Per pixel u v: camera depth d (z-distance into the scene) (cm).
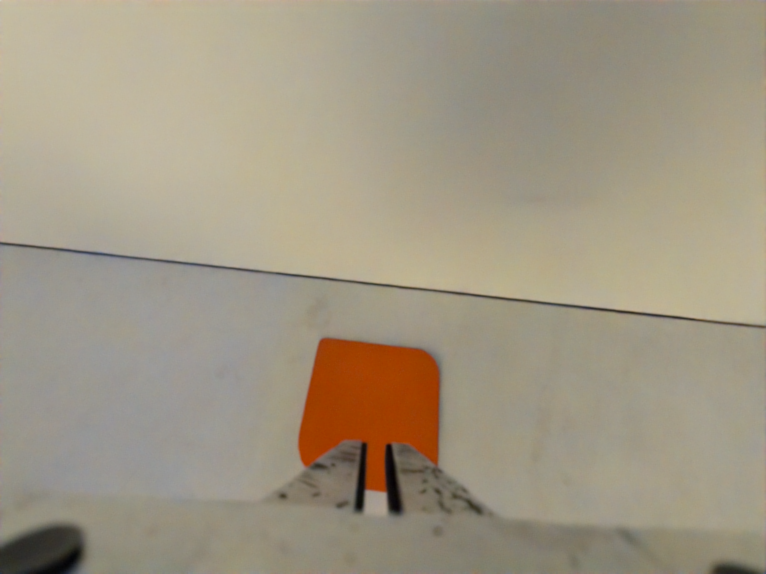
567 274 13.5
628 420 13.4
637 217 9.9
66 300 16.1
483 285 15.4
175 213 13.0
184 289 16.5
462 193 10.0
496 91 7.0
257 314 15.8
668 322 15.7
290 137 8.8
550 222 10.7
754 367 14.6
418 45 6.3
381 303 16.2
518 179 9.2
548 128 7.6
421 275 15.3
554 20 5.7
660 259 11.7
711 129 7.1
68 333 15.2
